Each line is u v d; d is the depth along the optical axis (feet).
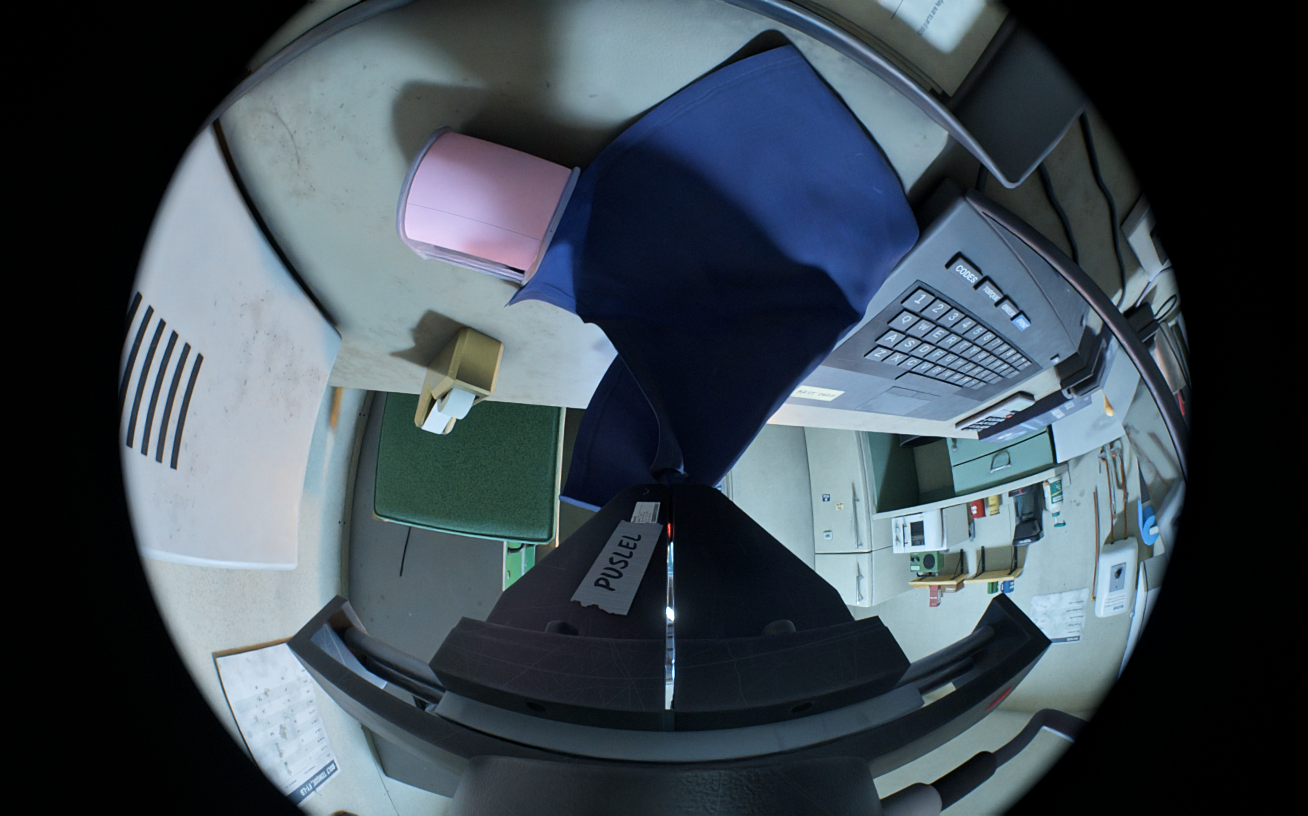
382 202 0.337
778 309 0.537
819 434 7.786
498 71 0.207
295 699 0.544
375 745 1.054
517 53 0.190
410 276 0.510
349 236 0.374
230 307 0.209
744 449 0.399
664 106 0.275
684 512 0.303
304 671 0.780
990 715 1.895
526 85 0.234
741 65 0.212
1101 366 0.204
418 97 0.203
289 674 0.624
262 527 0.304
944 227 0.308
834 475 7.049
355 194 0.302
